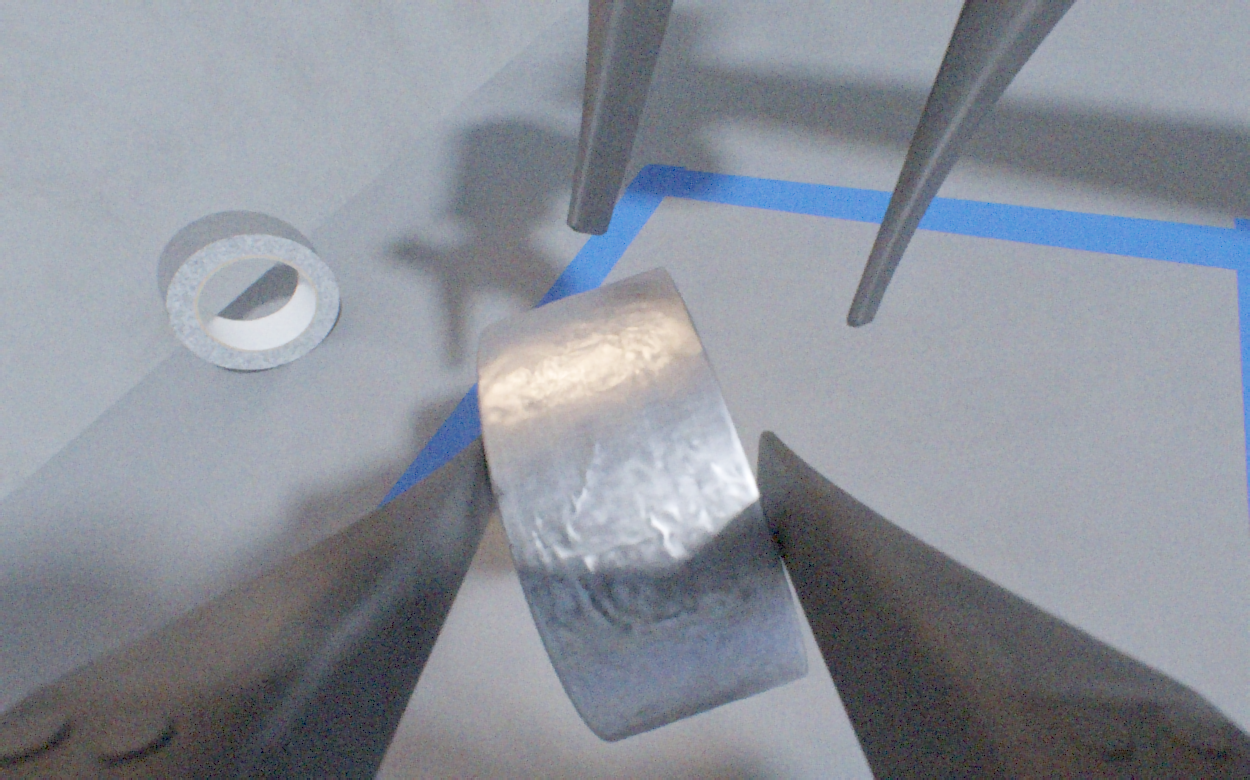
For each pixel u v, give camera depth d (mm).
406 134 827
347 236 622
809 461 355
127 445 488
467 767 290
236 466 448
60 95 523
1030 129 506
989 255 428
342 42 724
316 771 60
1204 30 544
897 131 543
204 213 637
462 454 123
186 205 622
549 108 712
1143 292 382
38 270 535
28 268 529
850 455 352
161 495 445
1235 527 288
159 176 596
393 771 296
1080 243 417
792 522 114
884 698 73
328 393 478
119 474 468
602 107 158
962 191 475
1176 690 56
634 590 119
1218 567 279
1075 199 445
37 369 549
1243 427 317
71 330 564
